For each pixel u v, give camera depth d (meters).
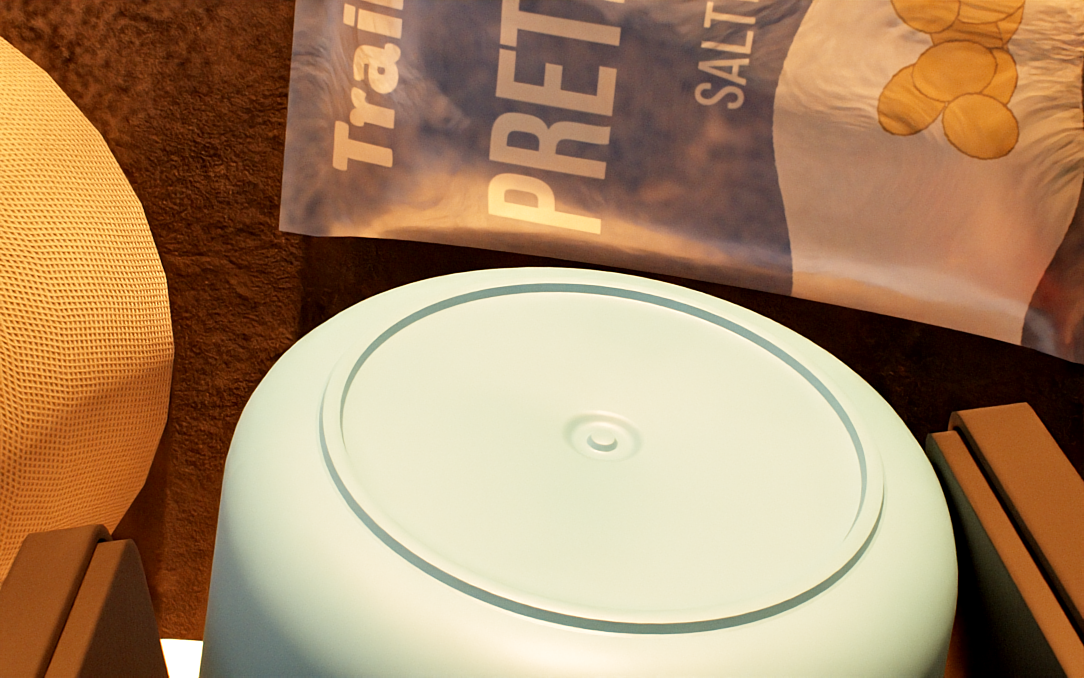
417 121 0.377
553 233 0.381
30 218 0.393
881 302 0.375
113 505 0.442
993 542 0.110
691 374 0.125
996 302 0.372
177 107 0.420
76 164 0.411
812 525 0.113
